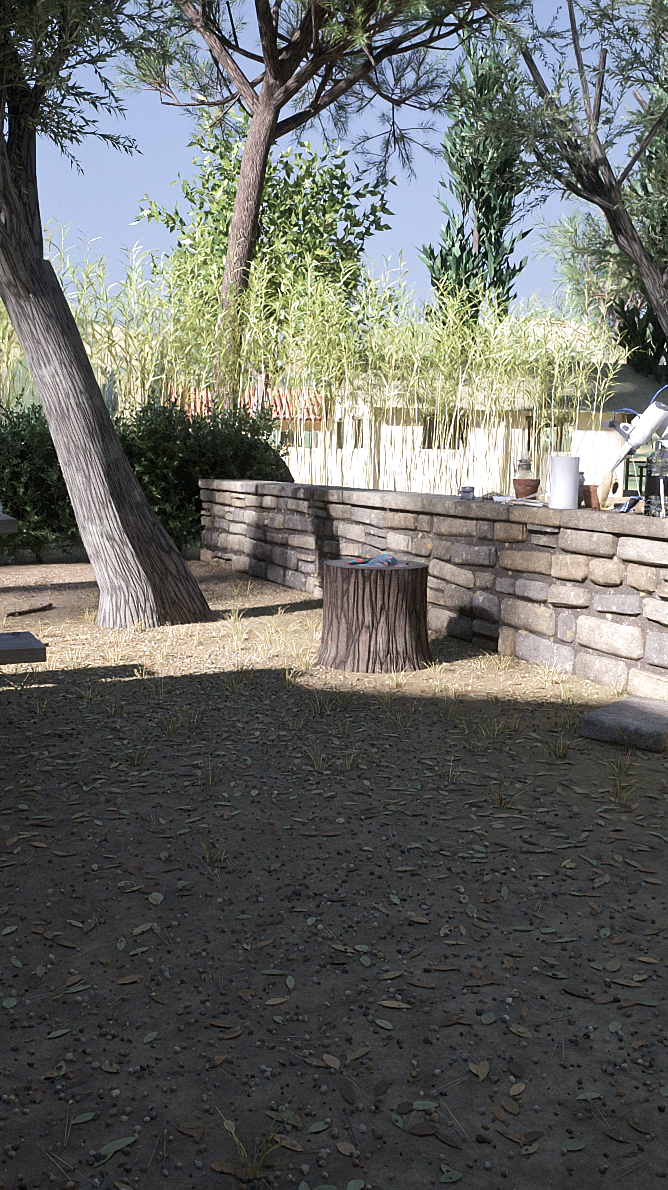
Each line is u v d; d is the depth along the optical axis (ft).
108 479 16.983
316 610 20.114
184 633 16.348
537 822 8.574
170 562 18.131
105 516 17.027
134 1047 5.226
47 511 27.705
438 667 14.842
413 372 55.490
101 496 16.969
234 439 29.131
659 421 13.755
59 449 17.044
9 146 16.919
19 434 26.946
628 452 14.048
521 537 15.381
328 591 14.921
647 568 13.032
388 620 14.465
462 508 16.666
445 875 7.463
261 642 16.627
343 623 14.643
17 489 26.223
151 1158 4.398
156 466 28.650
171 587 18.140
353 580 14.480
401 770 9.960
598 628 13.856
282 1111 4.732
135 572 17.449
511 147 24.322
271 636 16.357
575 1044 5.320
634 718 11.170
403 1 48.975
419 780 9.654
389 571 14.389
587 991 5.865
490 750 10.693
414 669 14.618
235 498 26.667
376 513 19.498
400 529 18.860
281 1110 4.734
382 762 10.182
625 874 7.494
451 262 88.267
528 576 15.393
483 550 16.236
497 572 16.119
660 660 12.815
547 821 8.609
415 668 14.635
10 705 12.249
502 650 15.856
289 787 9.386
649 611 12.924
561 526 14.410
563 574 14.444
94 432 16.867
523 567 15.370
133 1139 4.511
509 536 15.652
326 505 21.636
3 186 16.340
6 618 18.535
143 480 28.218
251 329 48.389
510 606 15.705
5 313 45.288
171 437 29.274
